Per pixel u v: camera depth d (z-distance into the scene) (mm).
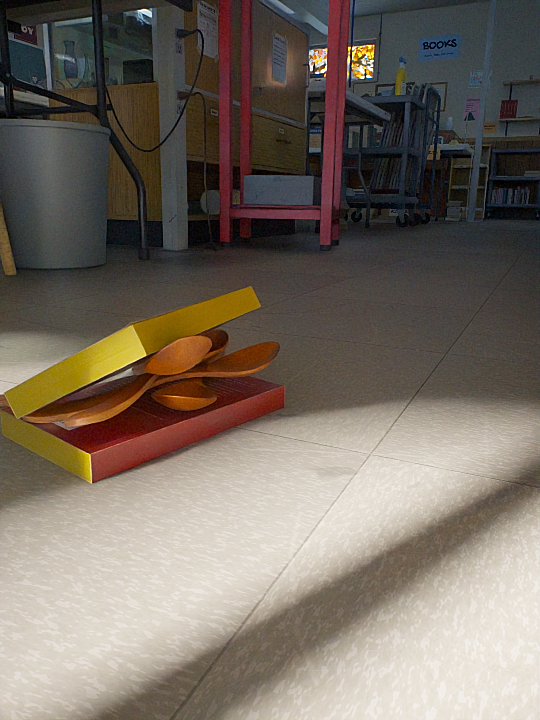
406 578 259
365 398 497
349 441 407
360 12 8184
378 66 8398
